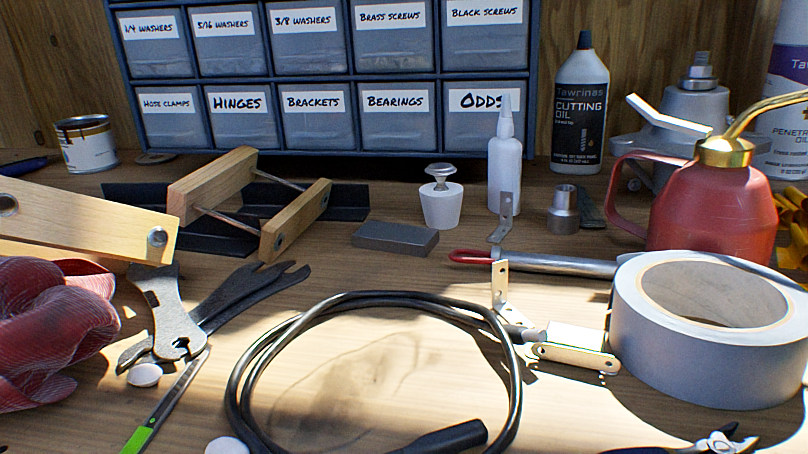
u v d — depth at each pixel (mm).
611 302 392
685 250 380
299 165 767
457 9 542
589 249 485
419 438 281
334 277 465
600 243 495
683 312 384
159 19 622
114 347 390
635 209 560
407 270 469
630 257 380
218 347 383
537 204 587
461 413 311
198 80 642
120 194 642
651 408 306
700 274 369
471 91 572
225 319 410
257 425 302
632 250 479
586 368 340
